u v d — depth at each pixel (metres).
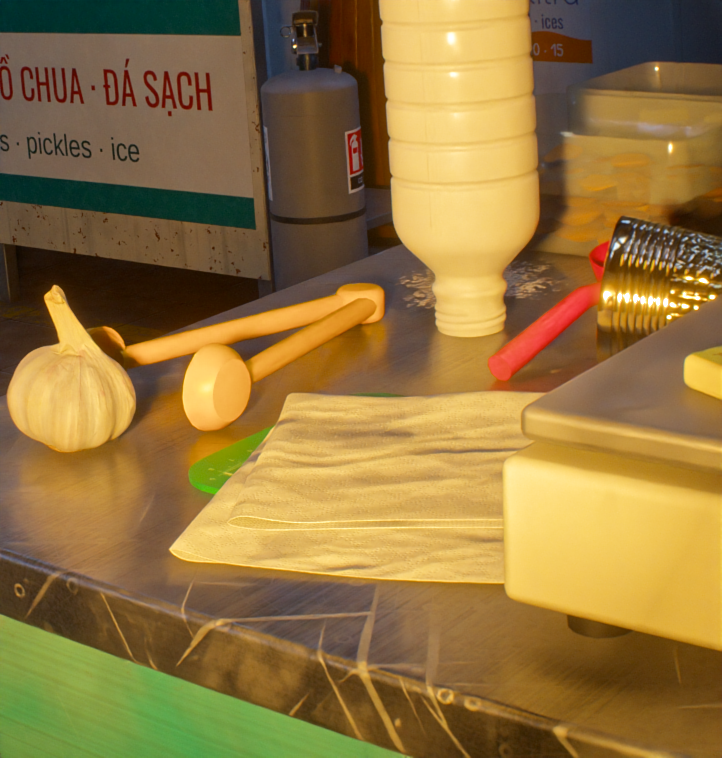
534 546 0.537
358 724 0.550
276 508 0.662
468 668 0.535
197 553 0.635
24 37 4.092
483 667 0.534
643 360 0.568
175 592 0.614
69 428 0.743
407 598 0.590
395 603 0.587
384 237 4.588
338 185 3.461
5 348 3.982
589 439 0.521
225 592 0.610
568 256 1.021
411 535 0.631
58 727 0.685
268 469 0.695
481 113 0.833
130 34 3.846
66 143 4.075
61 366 0.755
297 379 0.841
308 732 0.585
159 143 3.862
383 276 1.016
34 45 4.074
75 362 0.756
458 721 0.520
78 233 4.118
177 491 0.711
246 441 0.753
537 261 1.017
